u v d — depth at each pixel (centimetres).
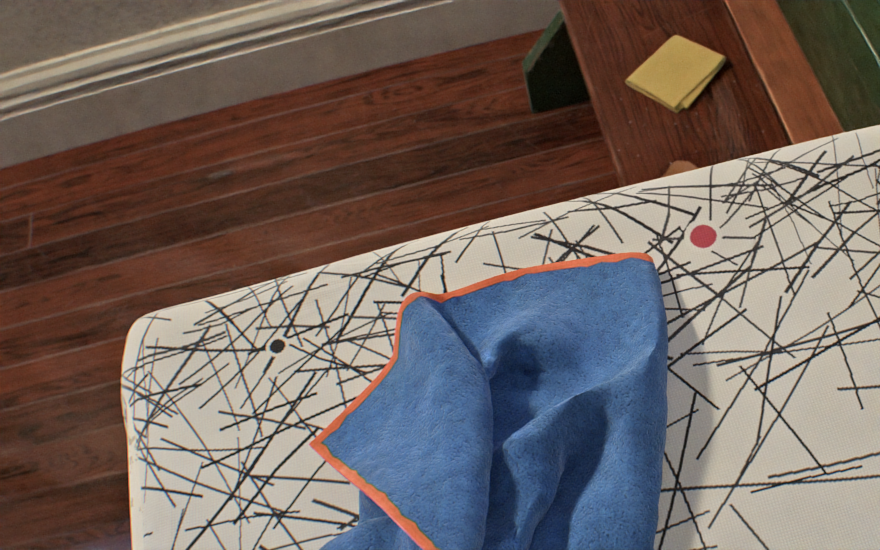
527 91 159.6
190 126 160.5
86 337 138.0
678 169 117.1
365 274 51.6
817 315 50.3
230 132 159.6
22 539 120.5
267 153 157.0
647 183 55.1
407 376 47.5
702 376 48.5
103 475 126.1
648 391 45.8
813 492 45.1
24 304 141.1
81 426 130.0
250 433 46.8
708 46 129.0
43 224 149.5
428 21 163.0
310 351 49.3
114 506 123.6
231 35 153.8
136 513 44.5
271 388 48.2
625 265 50.8
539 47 151.8
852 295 50.9
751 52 128.3
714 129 121.3
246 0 151.4
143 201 151.9
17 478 125.4
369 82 165.2
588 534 43.1
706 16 132.0
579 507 44.0
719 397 47.9
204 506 44.5
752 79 125.7
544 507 43.7
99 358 136.1
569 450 45.5
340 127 159.8
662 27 130.9
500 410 47.3
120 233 148.4
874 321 50.1
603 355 48.6
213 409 47.4
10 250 146.7
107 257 145.9
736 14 132.2
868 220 53.5
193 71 155.3
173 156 156.9
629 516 43.0
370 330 50.0
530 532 43.0
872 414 47.3
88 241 147.6
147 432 46.4
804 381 48.3
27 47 143.8
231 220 149.7
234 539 43.8
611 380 45.6
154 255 146.1
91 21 144.6
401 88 164.3
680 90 123.5
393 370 48.2
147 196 152.4
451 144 157.5
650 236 52.9
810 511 44.6
